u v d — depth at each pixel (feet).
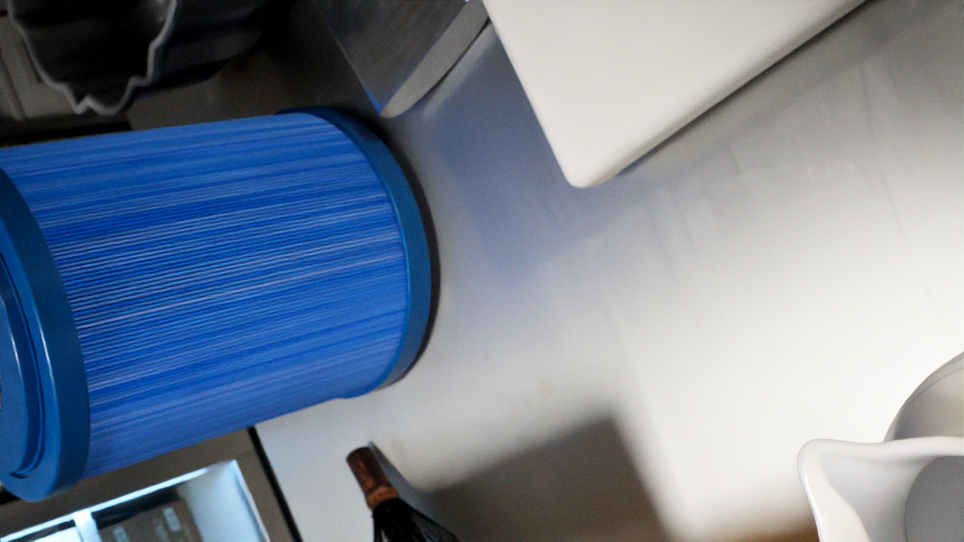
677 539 1.714
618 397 1.700
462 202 1.800
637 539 1.780
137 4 2.193
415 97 1.745
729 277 1.470
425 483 2.159
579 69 1.386
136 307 1.544
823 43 1.248
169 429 1.700
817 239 1.351
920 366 1.310
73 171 1.534
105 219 1.509
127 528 7.039
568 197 1.628
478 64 1.662
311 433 2.409
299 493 2.541
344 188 1.772
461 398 1.984
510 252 1.760
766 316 1.449
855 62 1.228
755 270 1.435
